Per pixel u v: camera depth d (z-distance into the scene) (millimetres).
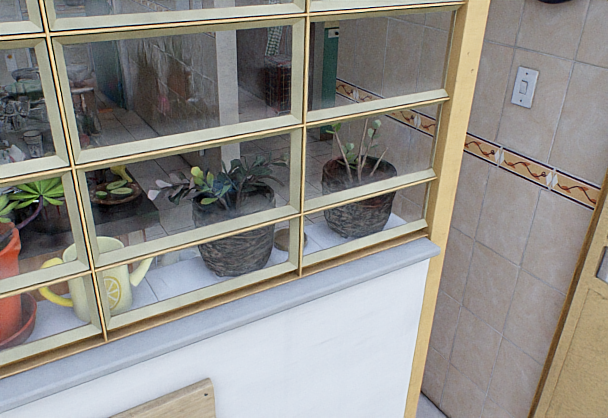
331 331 1053
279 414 1080
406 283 1113
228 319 870
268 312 899
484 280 1986
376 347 1155
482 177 1881
